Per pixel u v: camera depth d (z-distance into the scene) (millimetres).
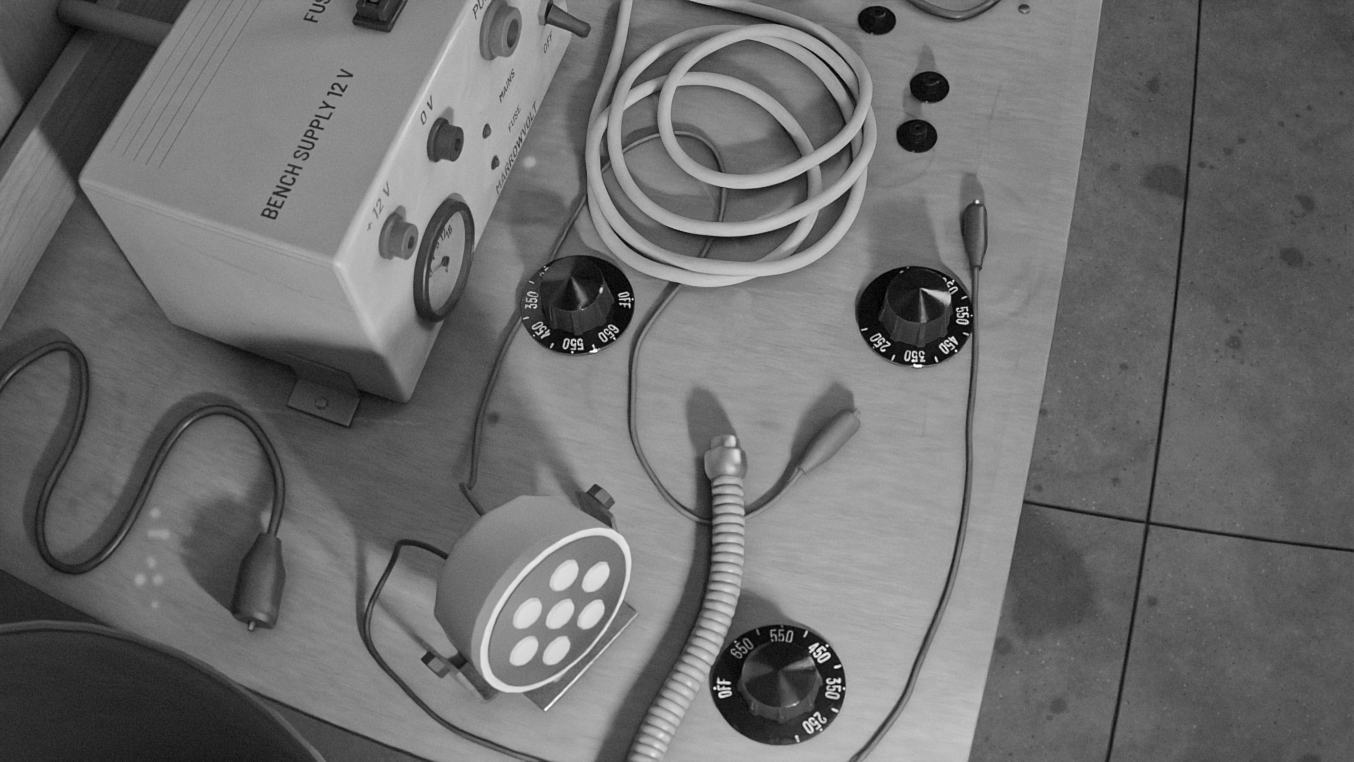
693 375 709
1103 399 1659
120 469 648
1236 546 1513
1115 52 2051
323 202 599
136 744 453
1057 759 1339
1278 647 1419
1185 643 1430
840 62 845
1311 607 1451
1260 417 1634
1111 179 1892
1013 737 1359
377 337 630
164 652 382
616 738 571
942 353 716
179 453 659
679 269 741
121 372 689
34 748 419
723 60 857
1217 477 1579
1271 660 1408
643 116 826
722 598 608
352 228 591
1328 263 1791
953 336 723
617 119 805
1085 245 1817
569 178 794
